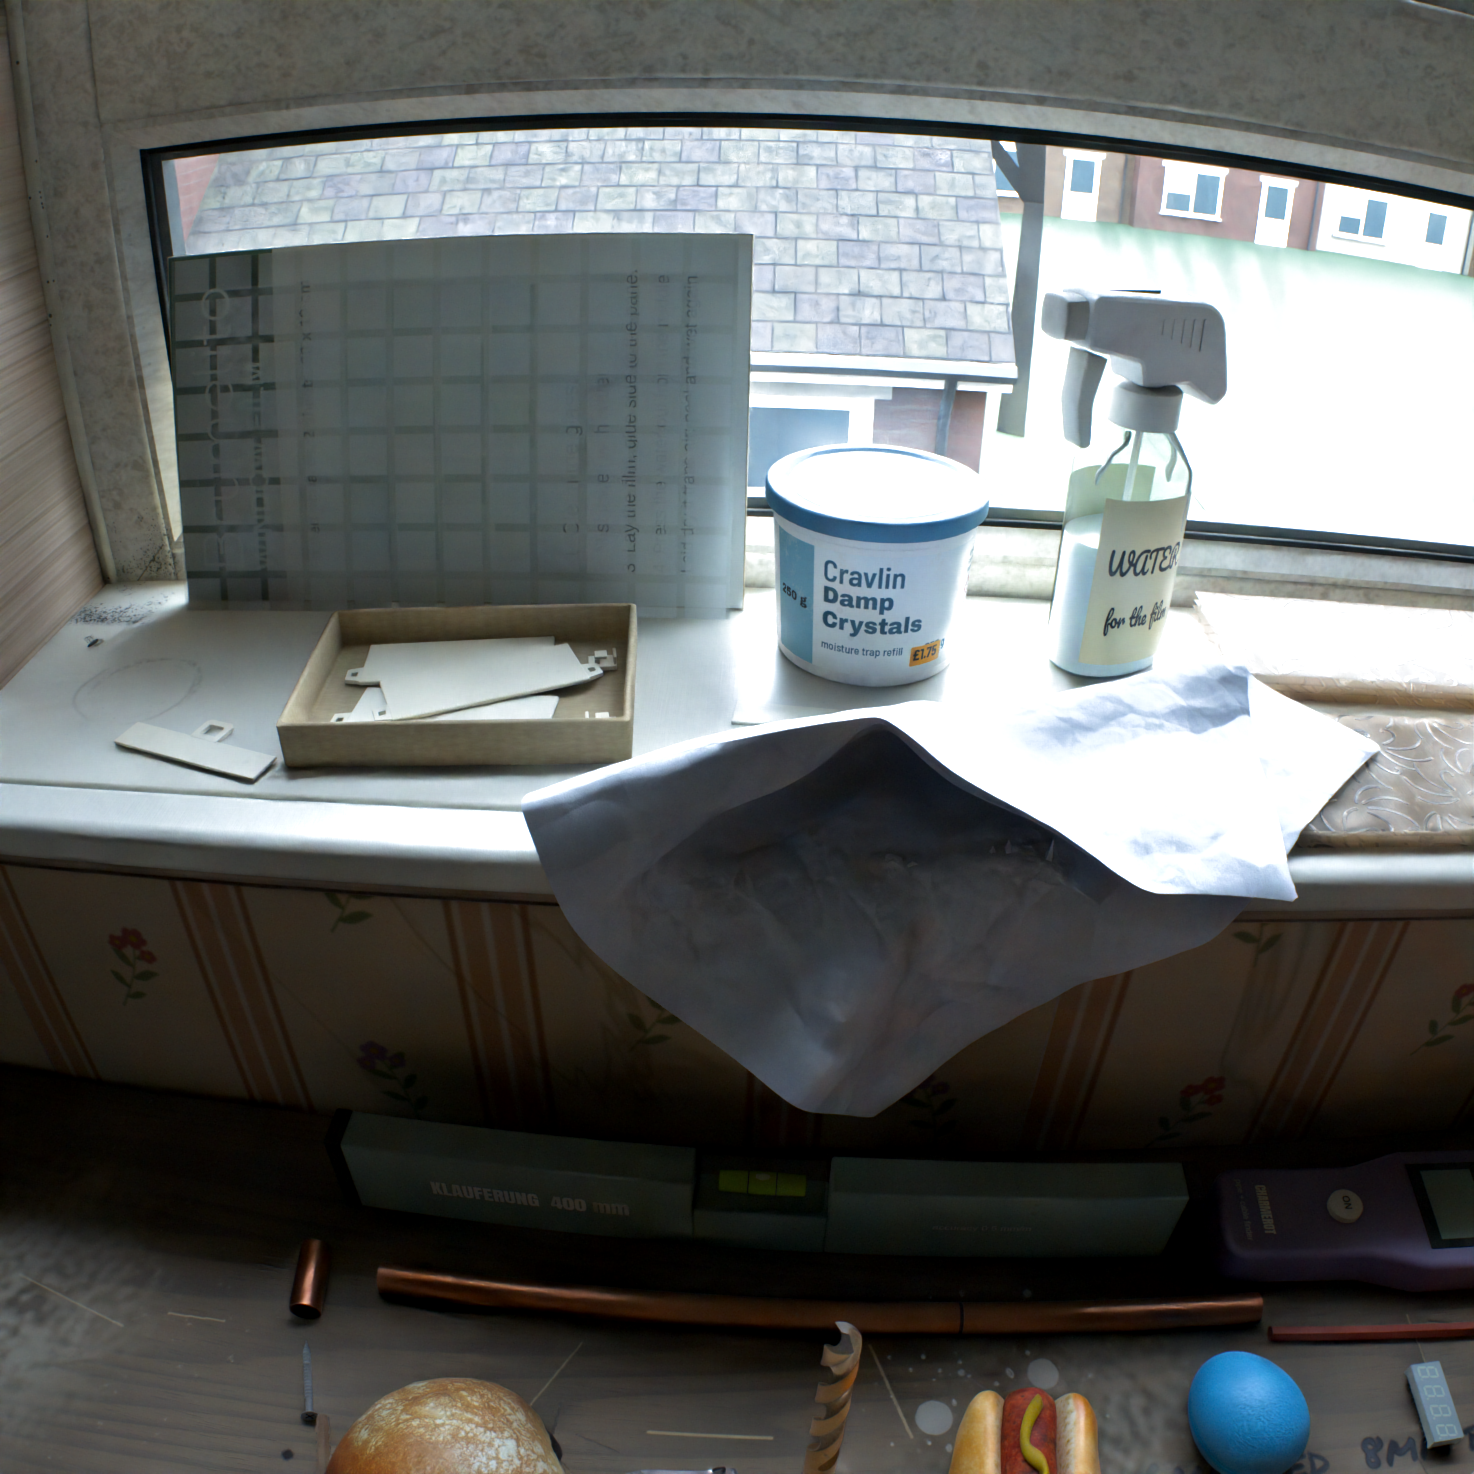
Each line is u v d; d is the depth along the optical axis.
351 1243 0.505
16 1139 0.535
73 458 0.589
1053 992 0.467
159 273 0.551
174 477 0.610
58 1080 0.572
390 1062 0.553
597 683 0.536
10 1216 0.494
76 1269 0.475
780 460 0.551
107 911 0.509
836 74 0.483
